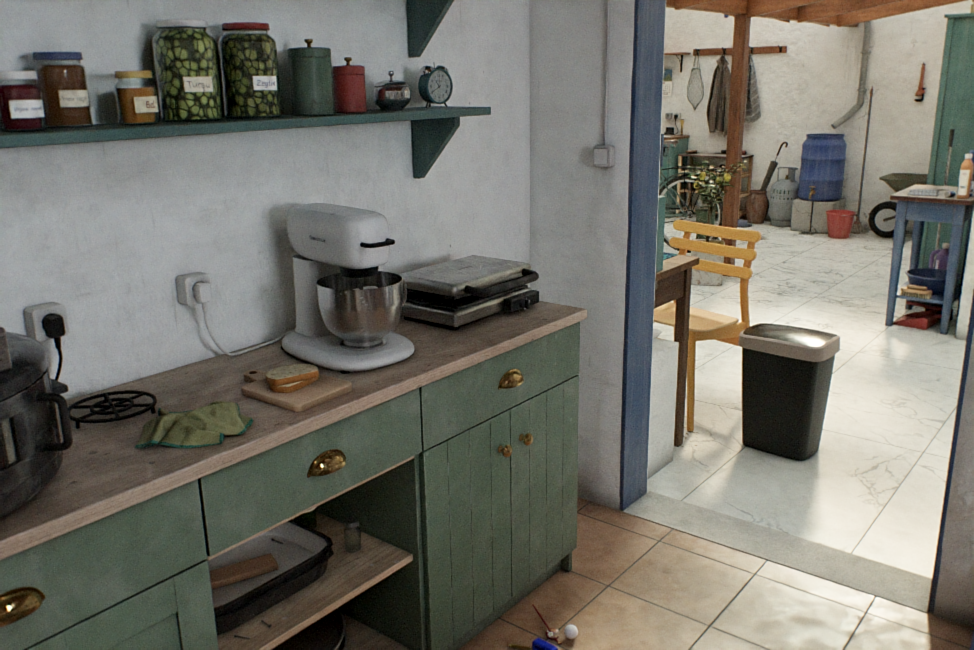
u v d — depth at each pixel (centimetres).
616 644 235.5
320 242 197.7
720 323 373.4
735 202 645.0
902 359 464.0
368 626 229.0
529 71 289.3
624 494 305.7
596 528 296.0
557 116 286.8
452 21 255.8
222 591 191.5
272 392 178.7
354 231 189.5
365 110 218.1
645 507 309.0
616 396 297.5
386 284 209.0
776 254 736.9
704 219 732.3
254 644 177.7
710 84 908.9
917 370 446.7
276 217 216.9
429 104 241.6
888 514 302.2
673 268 324.3
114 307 186.8
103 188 180.7
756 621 244.4
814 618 245.3
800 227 840.6
